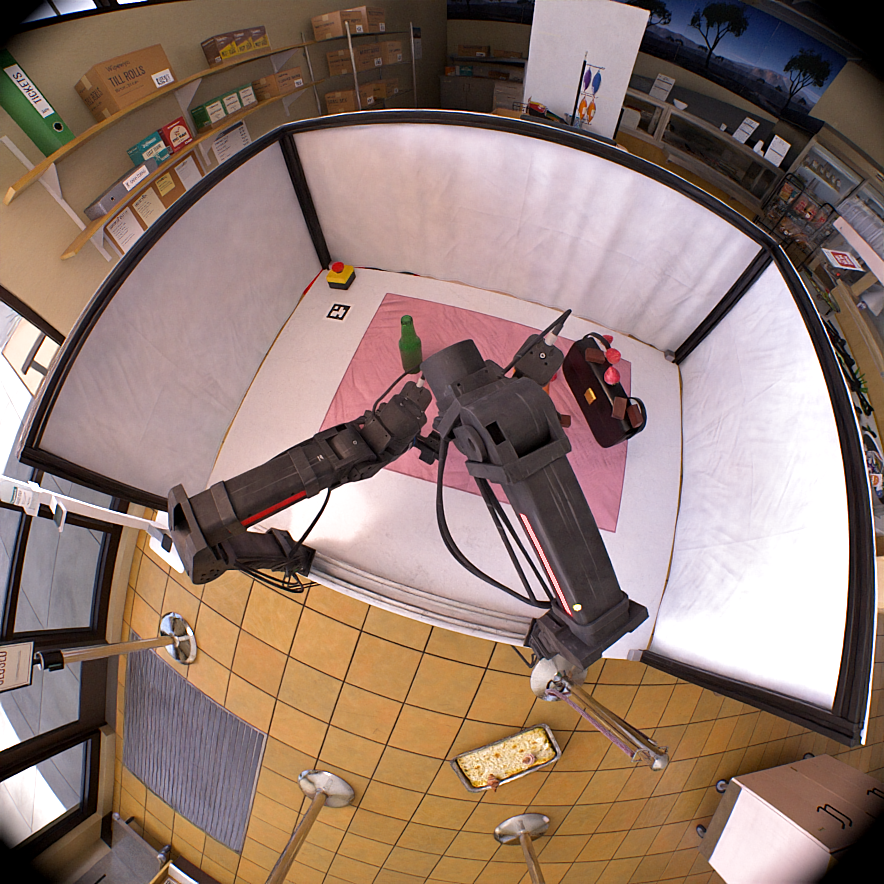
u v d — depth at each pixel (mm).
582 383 757
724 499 531
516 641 617
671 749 945
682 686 1117
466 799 980
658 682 1157
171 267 450
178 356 571
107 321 350
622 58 845
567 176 510
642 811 769
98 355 352
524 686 1243
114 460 446
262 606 1396
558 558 243
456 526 728
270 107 1168
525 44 2011
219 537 315
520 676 1263
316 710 1205
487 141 489
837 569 172
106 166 537
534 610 657
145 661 1203
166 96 550
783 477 350
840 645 122
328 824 873
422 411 498
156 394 536
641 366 858
